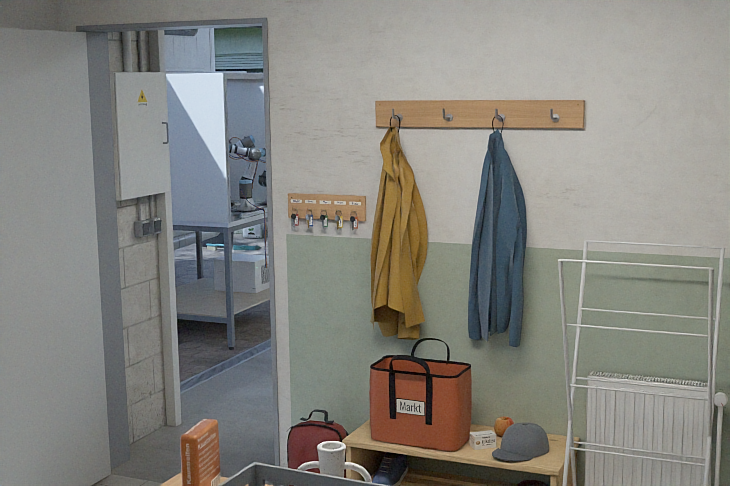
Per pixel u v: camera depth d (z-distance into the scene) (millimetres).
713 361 3308
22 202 4106
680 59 3471
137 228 5073
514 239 3660
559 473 3510
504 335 3877
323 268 4146
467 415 3744
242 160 7971
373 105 3951
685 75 3472
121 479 4700
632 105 3559
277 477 2001
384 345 4088
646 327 3656
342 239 4092
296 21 4028
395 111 3897
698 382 3559
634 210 3611
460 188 3860
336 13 3954
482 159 3808
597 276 3699
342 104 4003
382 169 3889
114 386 4803
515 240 3687
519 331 3761
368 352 4122
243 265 7635
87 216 4482
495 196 3706
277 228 4205
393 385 3728
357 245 4069
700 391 3310
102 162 4636
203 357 6753
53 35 4220
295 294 4217
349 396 4188
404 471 4004
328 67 4003
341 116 4012
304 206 4116
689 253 3557
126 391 5093
